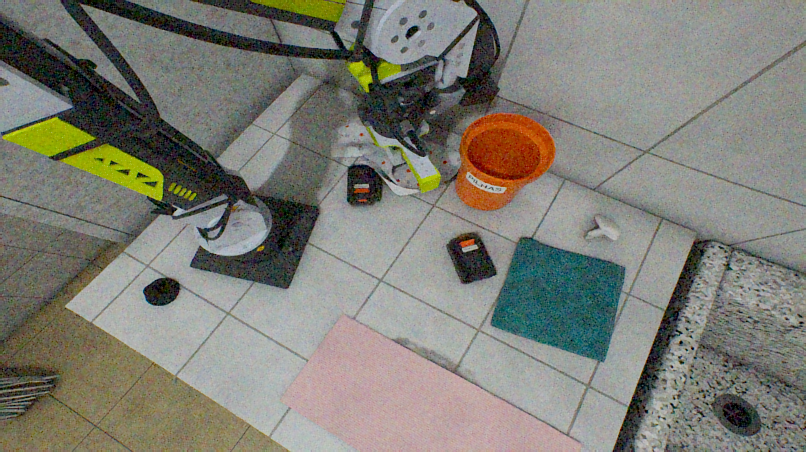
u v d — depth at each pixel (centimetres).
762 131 32.0
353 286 47.2
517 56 36.9
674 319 45.6
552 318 44.4
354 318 45.6
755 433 62.4
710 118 33.0
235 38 17.4
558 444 39.4
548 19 31.7
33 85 16.6
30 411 121.2
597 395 41.5
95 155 20.8
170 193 27.3
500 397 41.6
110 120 20.2
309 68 59.6
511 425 40.2
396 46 23.5
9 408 115.4
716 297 47.6
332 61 54.4
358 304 46.2
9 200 37.2
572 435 40.0
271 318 45.8
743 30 26.1
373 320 45.4
